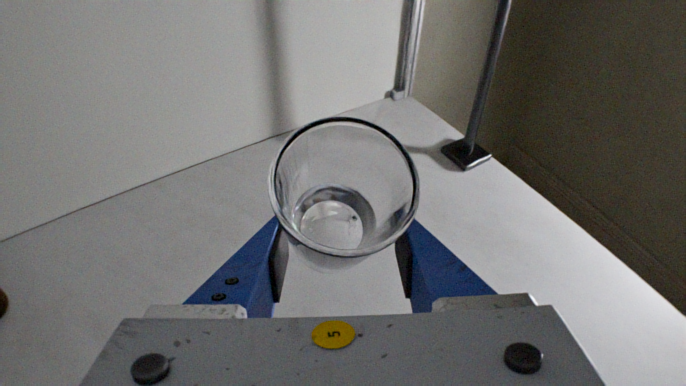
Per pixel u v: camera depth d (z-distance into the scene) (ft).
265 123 2.326
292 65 2.192
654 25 3.423
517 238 1.947
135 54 1.706
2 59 1.401
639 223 4.274
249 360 0.226
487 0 3.643
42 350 1.468
